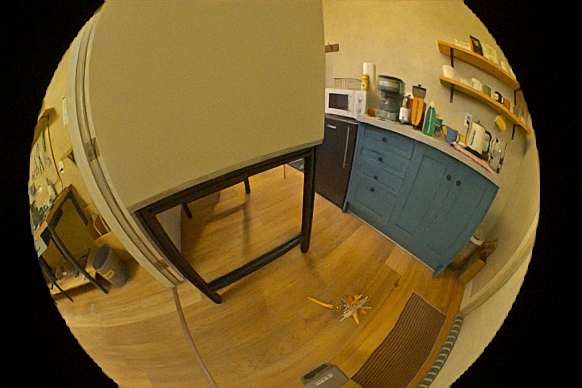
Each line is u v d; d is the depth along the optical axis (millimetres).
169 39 191
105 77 125
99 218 721
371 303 732
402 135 767
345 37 1128
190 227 1350
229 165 467
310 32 385
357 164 1153
